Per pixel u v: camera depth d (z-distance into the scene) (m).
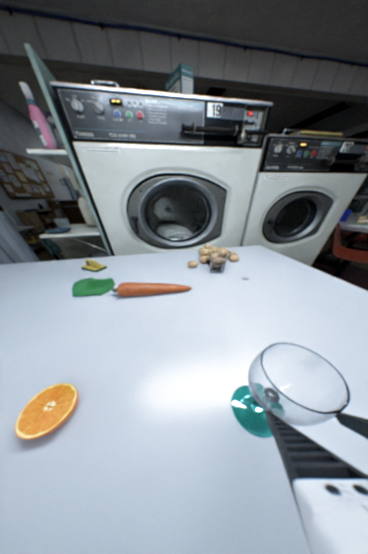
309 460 0.077
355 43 1.763
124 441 0.216
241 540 0.153
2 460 0.202
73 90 0.613
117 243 1.039
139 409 0.248
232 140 0.813
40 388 0.277
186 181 0.890
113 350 0.344
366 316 0.427
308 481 0.061
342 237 2.217
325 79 2.041
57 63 1.615
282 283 0.592
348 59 1.957
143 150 0.767
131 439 0.217
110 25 1.492
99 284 0.577
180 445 0.211
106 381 0.286
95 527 0.160
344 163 0.962
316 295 0.519
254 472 0.190
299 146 0.890
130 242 1.052
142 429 0.227
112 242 1.028
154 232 1.061
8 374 0.300
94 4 1.367
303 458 0.078
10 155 2.740
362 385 0.274
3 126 2.721
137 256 0.884
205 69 1.791
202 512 0.166
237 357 0.325
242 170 0.909
